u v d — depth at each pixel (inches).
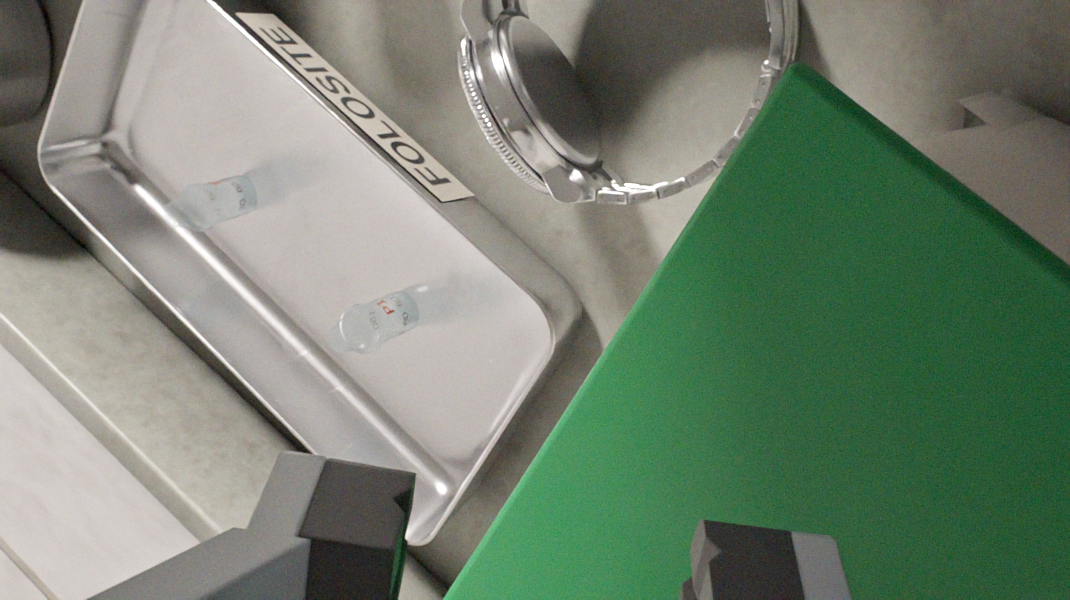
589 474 9.54
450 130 15.28
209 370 18.45
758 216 8.28
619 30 13.78
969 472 8.01
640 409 9.15
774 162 8.13
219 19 16.63
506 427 14.71
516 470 16.16
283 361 17.11
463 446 16.42
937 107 12.27
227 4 15.41
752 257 8.38
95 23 16.65
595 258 14.71
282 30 15.67
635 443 9.25
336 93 15.13
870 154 7.79
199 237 17.83
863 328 8.12
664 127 13.81
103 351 17.84
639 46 13.71
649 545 9.43
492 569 10.30
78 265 18.93
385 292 16.41
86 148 18.04
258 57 16.46
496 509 16.50
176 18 17.02
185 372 18.21
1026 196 9.09
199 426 17.55
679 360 8.88
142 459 16.77
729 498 8.97
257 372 16.83
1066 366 7.53
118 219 17.67
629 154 14.12
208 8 16.67
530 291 13.98
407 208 15.86
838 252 8.07
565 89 13.39
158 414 17.40
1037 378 7.63
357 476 5.44
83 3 16.32
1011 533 7.97
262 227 17.23
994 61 11.89
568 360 15.29
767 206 8.23
